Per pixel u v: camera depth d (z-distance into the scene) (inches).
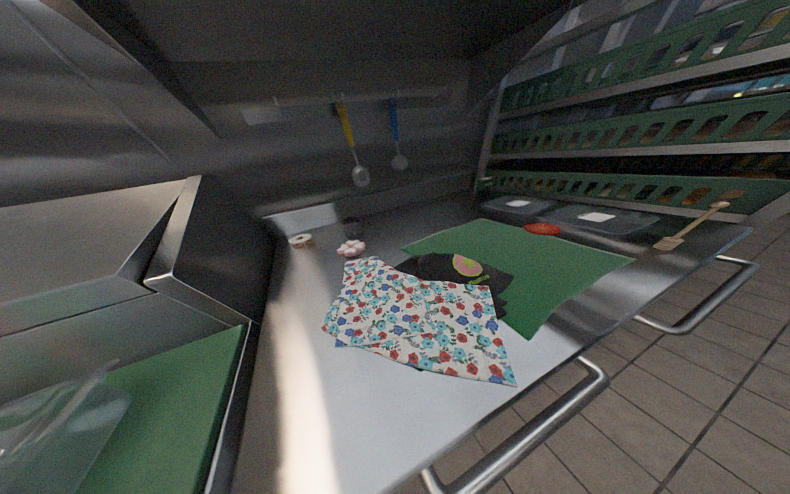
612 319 8.35
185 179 16.24
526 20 15.35
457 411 6.29
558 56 23.72
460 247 15.60
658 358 30.13
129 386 8.75
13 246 9.33
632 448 22.47
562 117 32.98
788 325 31.71
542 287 10.50
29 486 6.12
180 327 10.20
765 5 10.53
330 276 14.53
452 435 5.80
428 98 21.99
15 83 11.77
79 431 7.36
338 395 7.21
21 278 7.50
